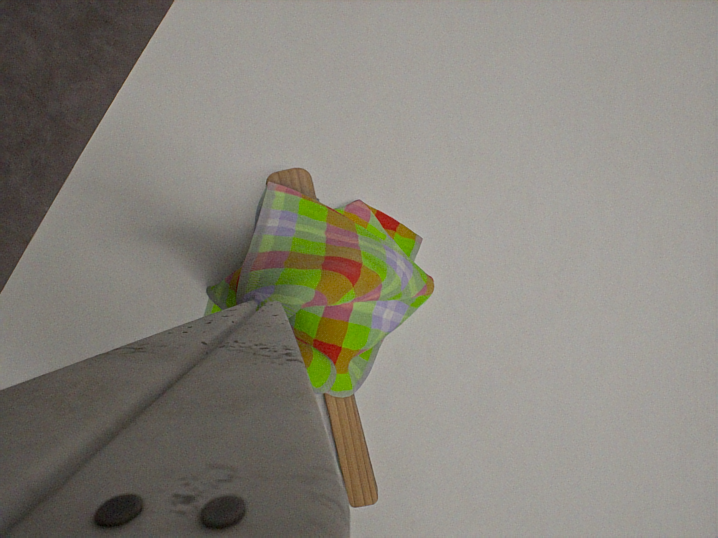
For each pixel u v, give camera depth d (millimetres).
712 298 304
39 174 1096
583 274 305
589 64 296
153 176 306
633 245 303
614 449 312
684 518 314
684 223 302
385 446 315
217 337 110
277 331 112
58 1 1069
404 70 299
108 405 67
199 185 306
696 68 295
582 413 311
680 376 308
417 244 300
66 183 308
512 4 295
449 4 296
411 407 313
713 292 304
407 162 303
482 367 310
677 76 296
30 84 1083
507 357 310
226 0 298
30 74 1081
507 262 306
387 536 319
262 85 301
